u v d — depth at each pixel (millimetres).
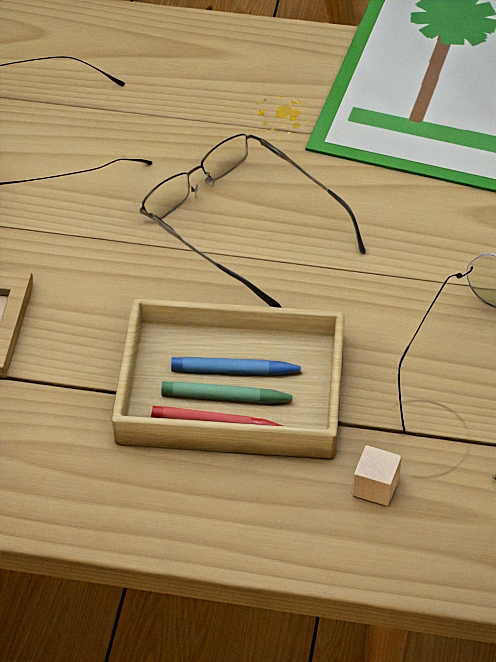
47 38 1430
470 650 1619
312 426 1159
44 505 1125
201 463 1147
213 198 1308
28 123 1363
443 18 1439
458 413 1173
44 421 1170
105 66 1407
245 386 1181
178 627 1638
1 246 1276
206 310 1201
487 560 1096
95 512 1122
